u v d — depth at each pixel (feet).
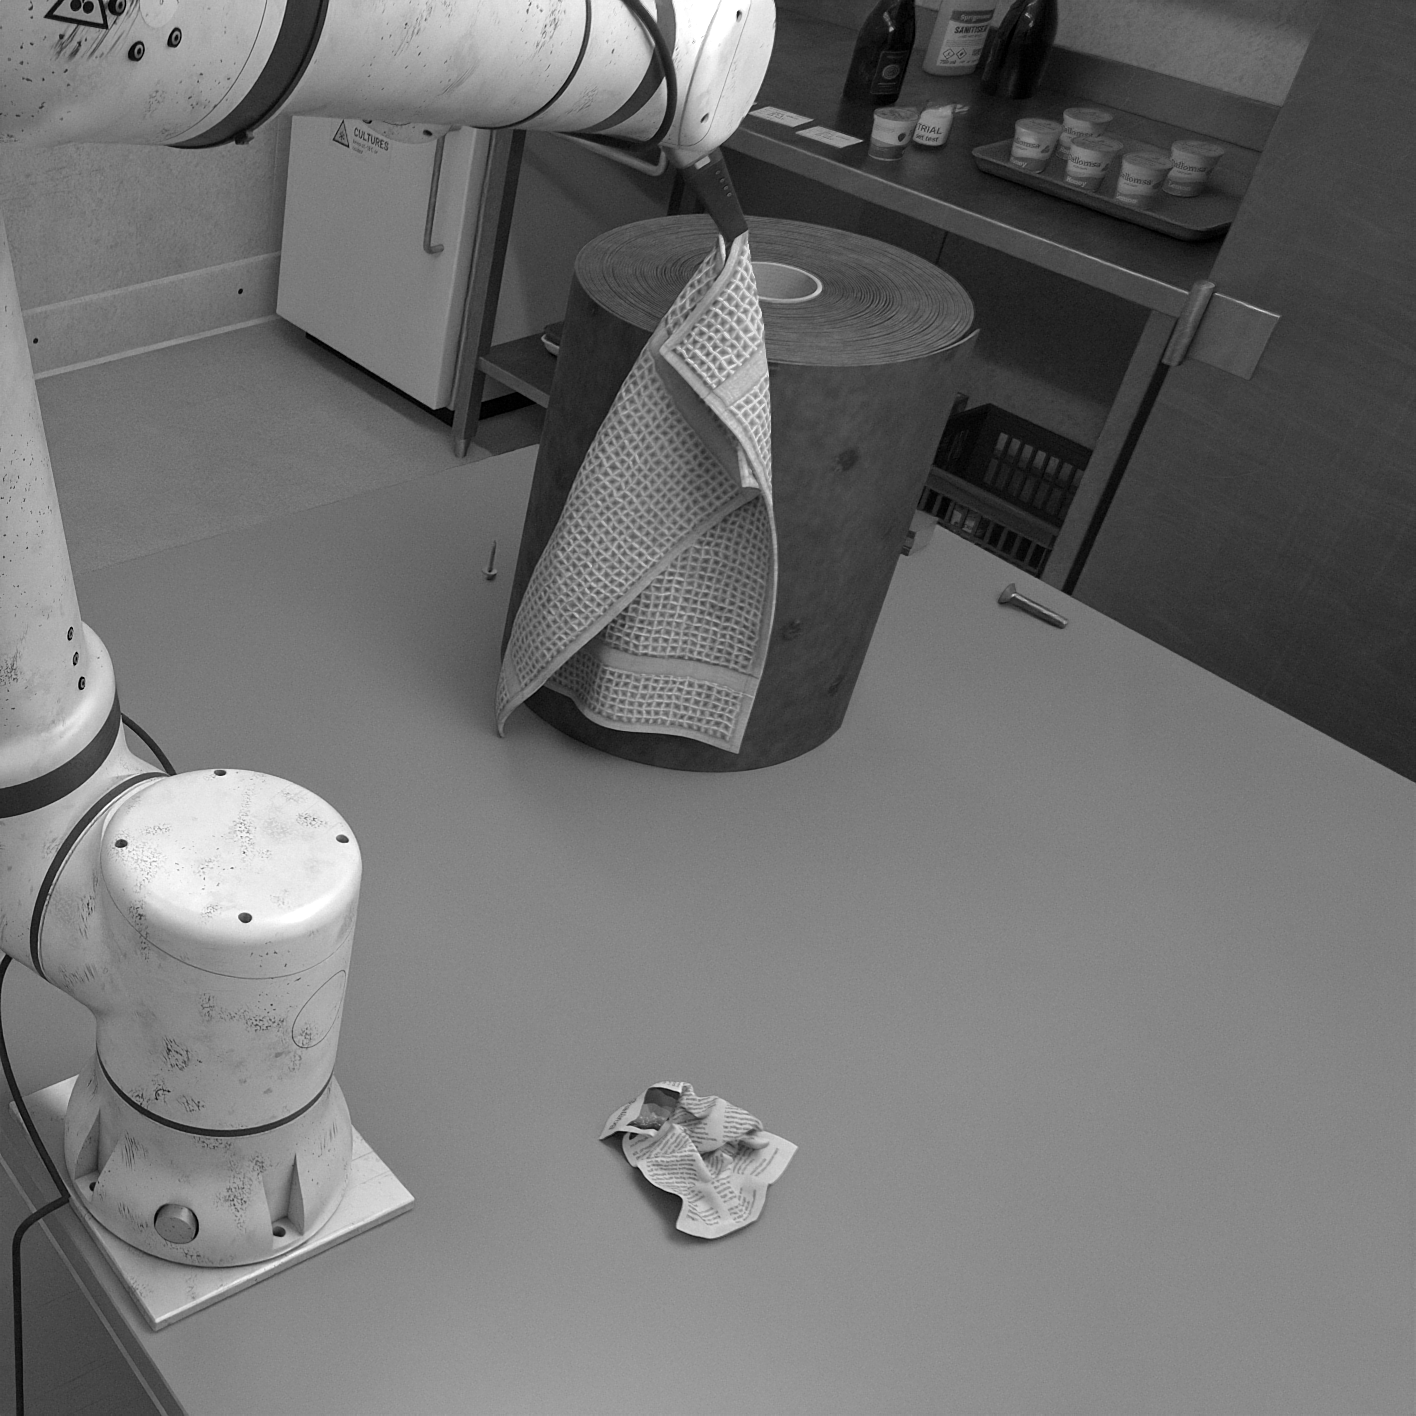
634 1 3.013
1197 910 4.636
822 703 5.064
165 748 5.209
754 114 9.805
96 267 13.667
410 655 5.595
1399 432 6.286
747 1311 3.662
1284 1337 3.610
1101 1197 3.893
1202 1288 3.704
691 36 3.234
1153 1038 4.273
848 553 4.687
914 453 4.582
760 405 4.286
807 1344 3.599
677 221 5.072
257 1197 3.632
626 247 4.914
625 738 5.120
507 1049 4.249
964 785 5.060
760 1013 4.342
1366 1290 3.699
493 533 6.202
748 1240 3.804
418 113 2.782
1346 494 6.504
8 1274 6.299
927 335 4.443
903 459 4.565
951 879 4.736
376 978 4.443
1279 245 6.442
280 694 5.427
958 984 4.421
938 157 9.249
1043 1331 3.622
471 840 4.871
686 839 4.872
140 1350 3.613
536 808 4.981
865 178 9.066
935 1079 4.169
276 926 3.205
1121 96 9.838
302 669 5.534
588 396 4.738
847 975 4.447
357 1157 3.938
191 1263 3.698
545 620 4.890
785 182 12.238
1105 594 7.461
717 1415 3.472
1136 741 5.225
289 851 3.357
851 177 9.136
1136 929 4.579
